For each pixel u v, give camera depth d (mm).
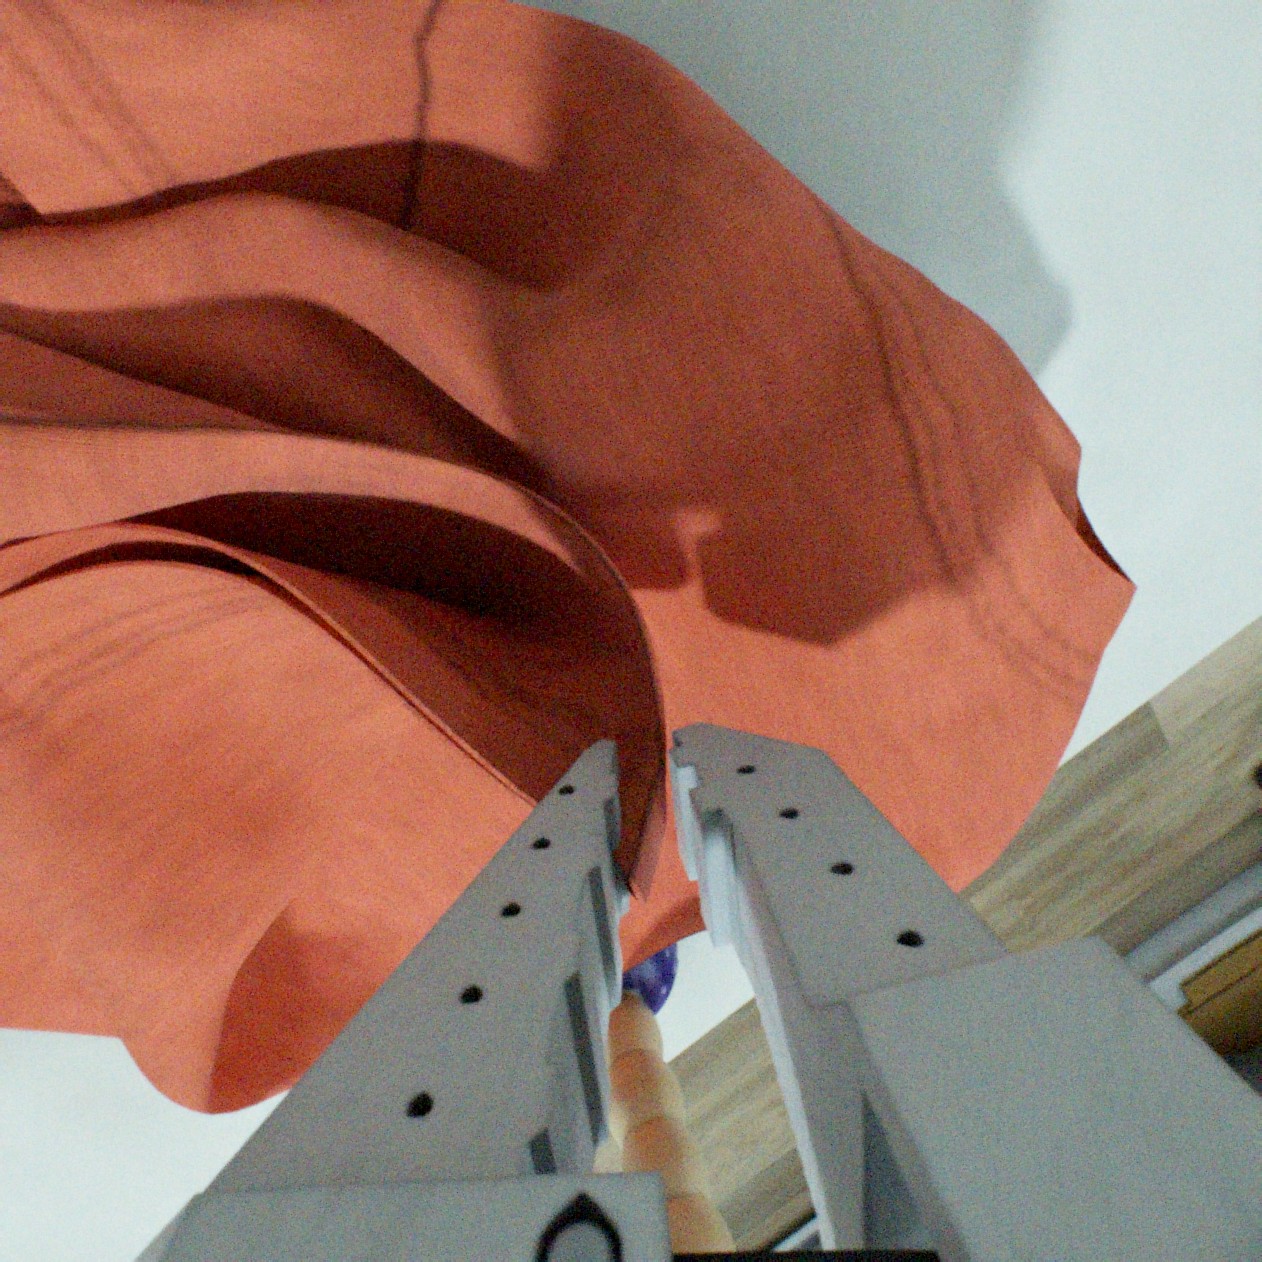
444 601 152
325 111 119
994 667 123
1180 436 199
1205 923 1865
